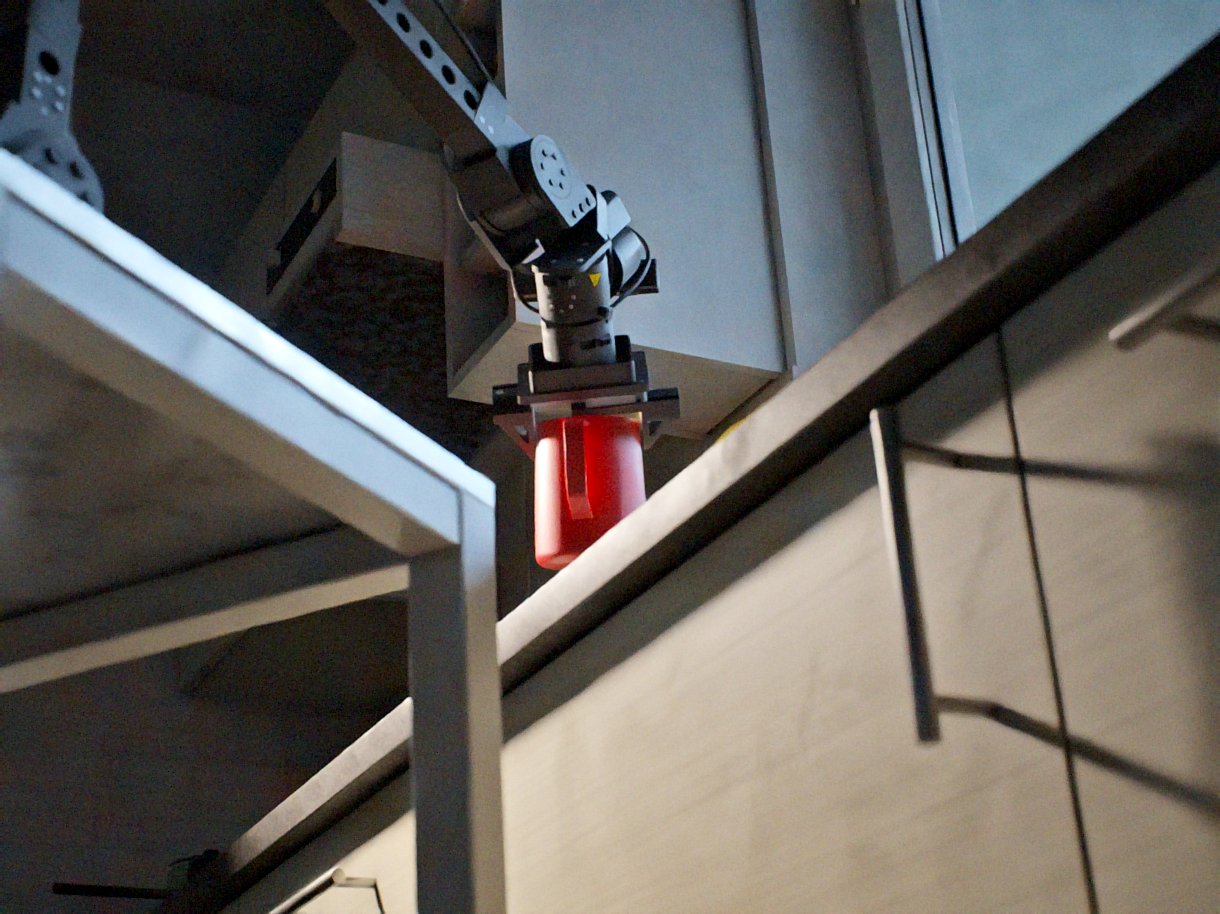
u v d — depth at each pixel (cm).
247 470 98.5
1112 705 83.1
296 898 160.1
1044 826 85.8
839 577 103.3
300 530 105.7
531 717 135.1
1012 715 88.9
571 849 126.6
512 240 154.2
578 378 155.1
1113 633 83.7
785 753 105.5
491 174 148.9
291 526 105.2
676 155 230.7
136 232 347.0
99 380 89.0
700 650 115.4
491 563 103.1
